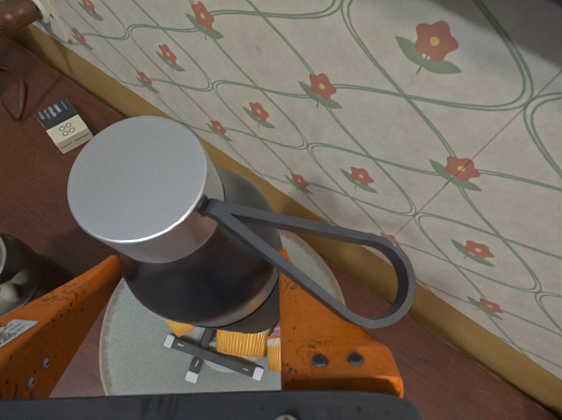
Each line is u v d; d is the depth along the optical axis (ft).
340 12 0.697
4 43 1.953
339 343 0.366
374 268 1.489
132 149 0.421
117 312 1.303
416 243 1.148
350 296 1.528
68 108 1.719
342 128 0.947
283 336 0.387
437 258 1.140
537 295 0.980
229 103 1.194
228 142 1.417
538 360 1.238
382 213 1.136
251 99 1.099
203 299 0.546
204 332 1.372
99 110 1.820
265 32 0.855
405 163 0.903
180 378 1.304
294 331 0.389
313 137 1.054
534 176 0.711
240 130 1.286
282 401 0.286
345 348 0.359
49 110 1.707
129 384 1.228
